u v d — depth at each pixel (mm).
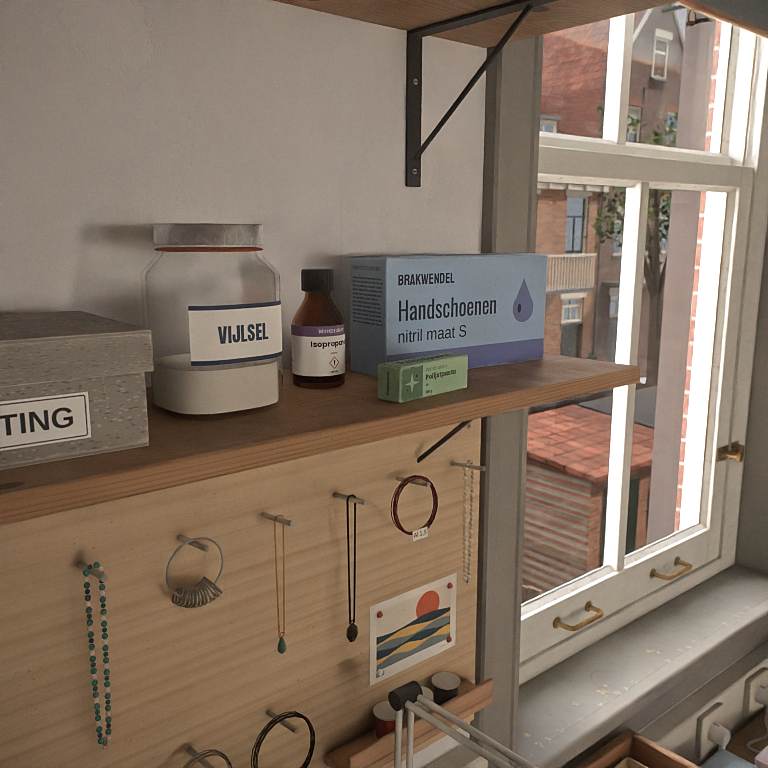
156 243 605
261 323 613
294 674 890
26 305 660
